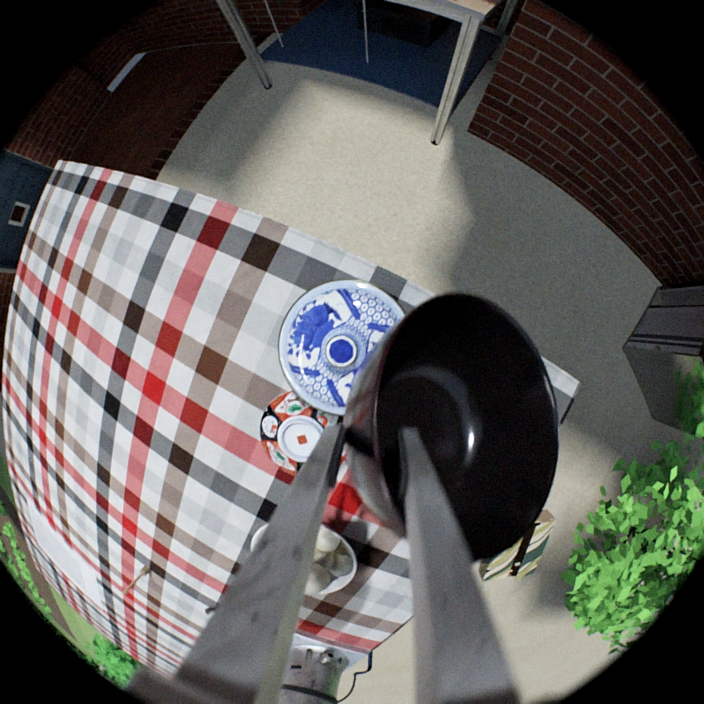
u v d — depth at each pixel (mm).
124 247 423
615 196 921
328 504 431
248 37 803
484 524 129
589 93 525
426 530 60
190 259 415
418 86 970
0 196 1032
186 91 1380
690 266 807
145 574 463
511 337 151
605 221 1139
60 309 447
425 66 952
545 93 673
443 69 947
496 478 154
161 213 412
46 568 594
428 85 966
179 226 412
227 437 434
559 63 487
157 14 813
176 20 953
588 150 803
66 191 426
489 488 152
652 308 1118
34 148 1028
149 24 920
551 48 442
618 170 767
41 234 441
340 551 422
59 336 453
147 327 430
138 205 414
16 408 496
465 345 166
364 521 430
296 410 350
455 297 130
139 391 442
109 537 492
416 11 733
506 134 1053
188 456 444
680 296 911
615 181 839
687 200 540
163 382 436
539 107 766
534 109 794
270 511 440
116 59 1203
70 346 451
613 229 1141
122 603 530
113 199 417
